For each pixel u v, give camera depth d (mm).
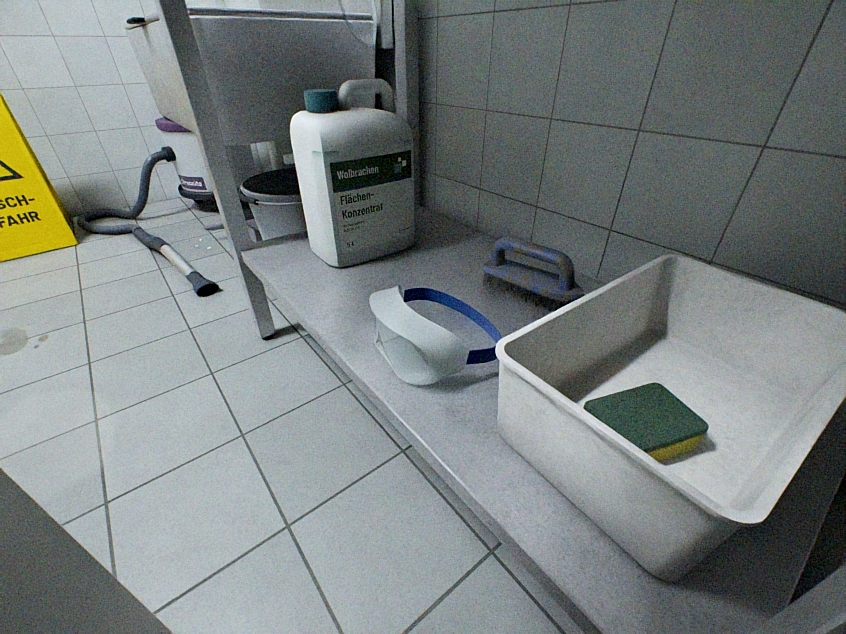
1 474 196
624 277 437
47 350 873
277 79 776
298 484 597
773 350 428
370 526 543
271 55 750
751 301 431
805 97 417
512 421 357
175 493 587
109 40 1427
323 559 509
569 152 648
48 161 1470
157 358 846
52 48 1352
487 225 857
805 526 317
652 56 511
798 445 251
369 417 705
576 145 634
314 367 817
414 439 402
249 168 1608
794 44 410
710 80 473
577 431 289
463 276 670
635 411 372
